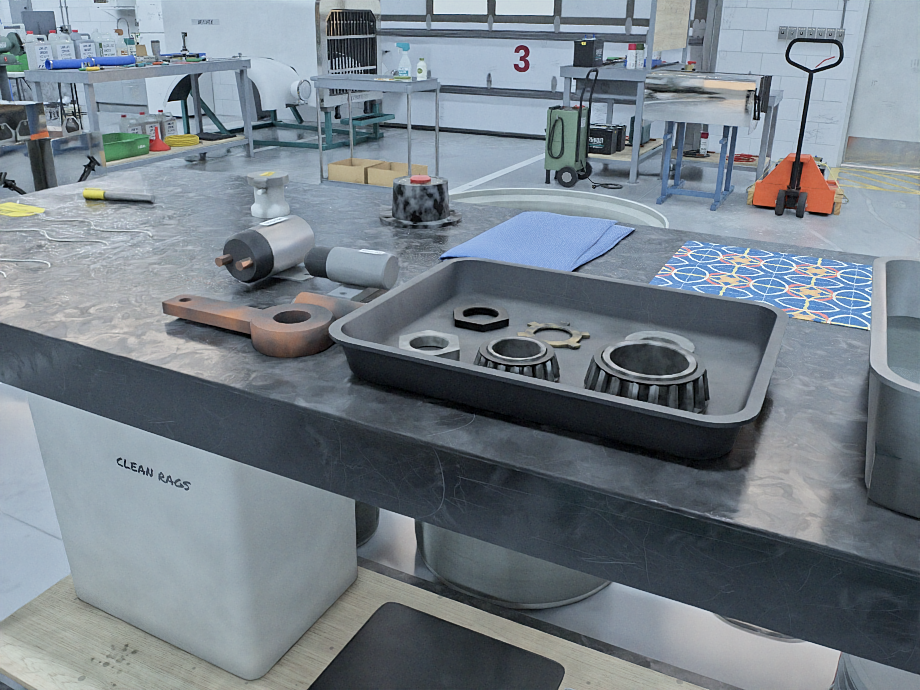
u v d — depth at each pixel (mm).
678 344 777
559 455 597
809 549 505
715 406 667
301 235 987
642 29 7818
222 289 942
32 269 1011
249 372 727
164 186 1493
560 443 614
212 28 7858
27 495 2267
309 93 7494
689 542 544
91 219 1255
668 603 1883
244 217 1270
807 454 600
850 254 1113
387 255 896
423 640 1494
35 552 2026
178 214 1287
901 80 7083
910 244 4931
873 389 601
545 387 605
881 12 6969
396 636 1503
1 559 1996
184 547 1331
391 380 691
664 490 554
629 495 549
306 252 1000
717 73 5705
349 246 1118
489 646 1482
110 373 782
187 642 1439
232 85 10460
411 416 652
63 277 981
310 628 1522
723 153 5639
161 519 1333
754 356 765
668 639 1772
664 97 5549
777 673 1676
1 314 859
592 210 1970
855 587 499
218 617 1360
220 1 7732
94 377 797
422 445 625
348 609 1573
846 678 985
